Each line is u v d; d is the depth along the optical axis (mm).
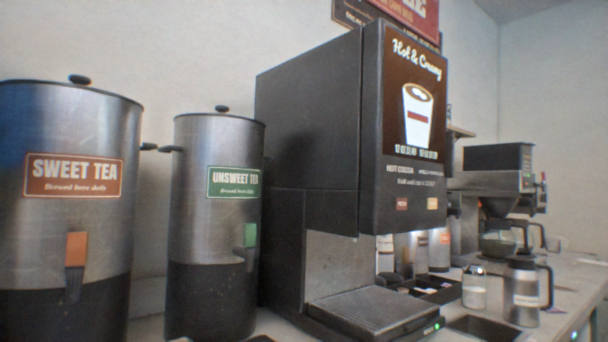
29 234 495
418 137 726
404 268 1174
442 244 1424
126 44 851
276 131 902
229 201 704
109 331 569
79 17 784
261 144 785
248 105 1092
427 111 755
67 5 769
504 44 2630
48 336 500
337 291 856
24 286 491
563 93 2310
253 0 1112
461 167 2175
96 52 806
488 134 2502
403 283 1063
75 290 466
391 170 655
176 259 699
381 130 636
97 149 545
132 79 859
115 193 572
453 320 890
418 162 726
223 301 693
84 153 531
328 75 749
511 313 882
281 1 1192
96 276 543
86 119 533
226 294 697
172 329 696
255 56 1114
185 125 713
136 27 867
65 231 513
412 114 711
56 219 507
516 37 2565
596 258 1848
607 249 2083
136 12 868
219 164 699
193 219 690
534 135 2430
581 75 2238
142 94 874
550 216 2324
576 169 2228
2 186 502
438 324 773
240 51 1075
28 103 504
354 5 1459
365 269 934
